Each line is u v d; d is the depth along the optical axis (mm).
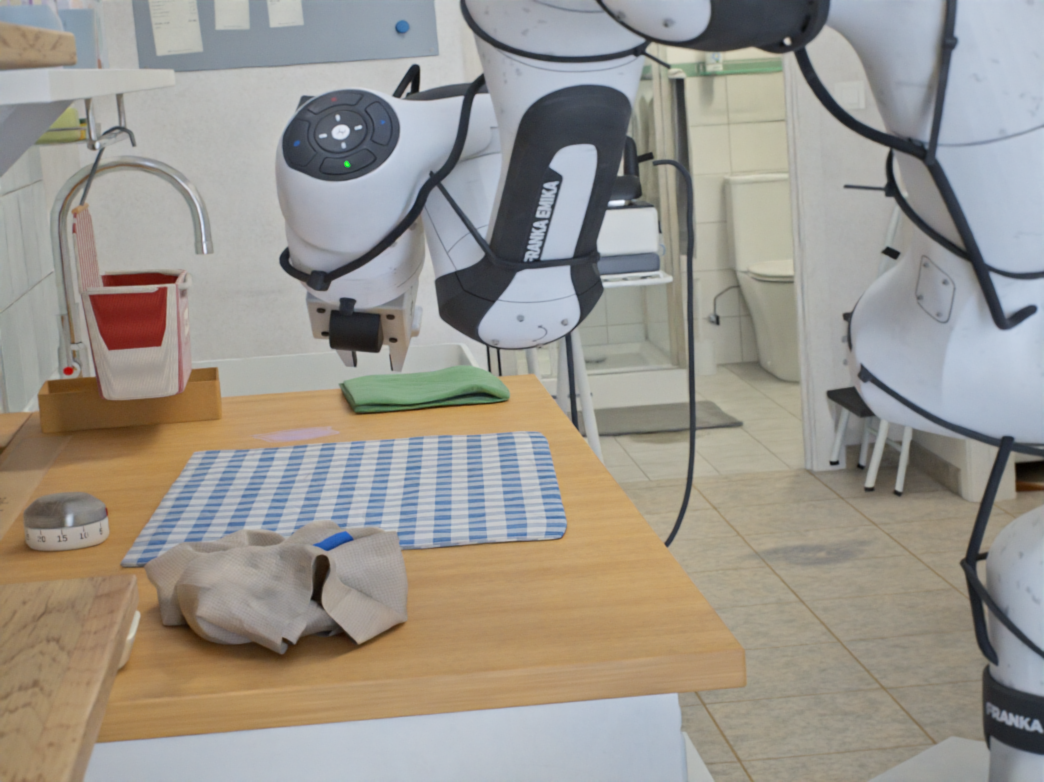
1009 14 939
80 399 2438
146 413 2451
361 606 1467
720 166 8052
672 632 1447
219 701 1372
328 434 2316
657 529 5454
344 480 2034
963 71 955
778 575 4912
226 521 1880
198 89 3812
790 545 5191
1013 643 1132
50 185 3358
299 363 3262
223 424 2426
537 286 1266
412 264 1398
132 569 1735
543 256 1244
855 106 5882
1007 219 1008
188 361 2374
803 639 4372
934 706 3886
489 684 1387
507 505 1875
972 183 998
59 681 1024
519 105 1148
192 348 3893
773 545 5202
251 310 3890
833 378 6023
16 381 2738
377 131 1271
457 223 1295
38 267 3057
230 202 3852
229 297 3882
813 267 5950
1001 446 1133
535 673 1388
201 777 1384
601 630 1463
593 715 1401
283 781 1390
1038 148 979
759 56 7992
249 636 1441
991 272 1037
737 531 5380
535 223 1212
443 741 1395
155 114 3813
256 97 3824
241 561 1470
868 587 4751
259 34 3799
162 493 2045
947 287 1065
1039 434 1117
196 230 2935
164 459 2227
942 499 5594
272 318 3896
